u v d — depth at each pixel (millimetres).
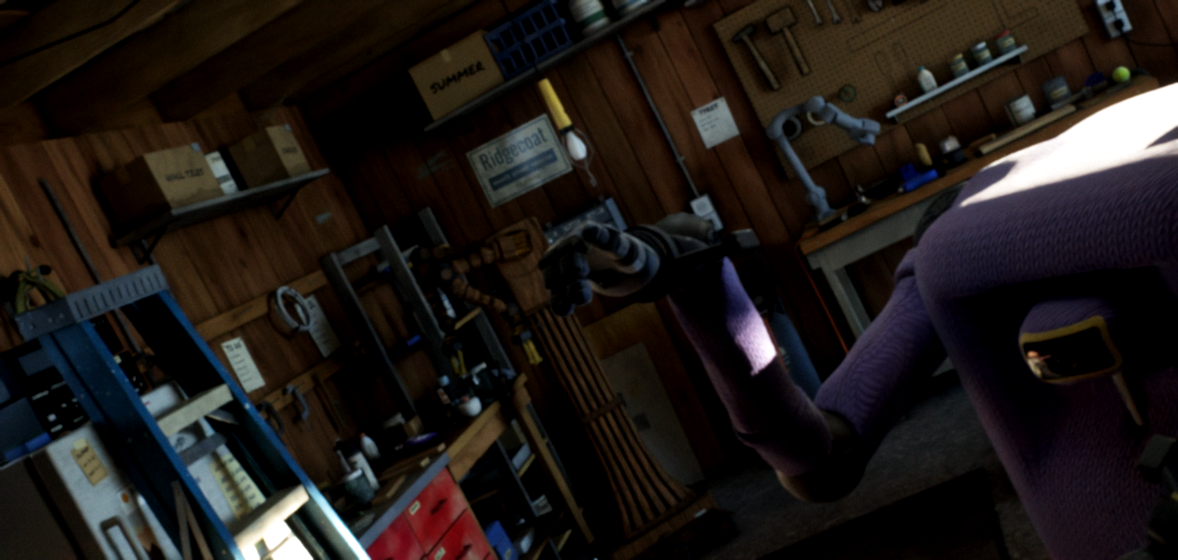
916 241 1402
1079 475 1206
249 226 5451
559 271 963
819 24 5836
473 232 6411
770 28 5822
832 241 5439
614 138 6166
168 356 3246
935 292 1246
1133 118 1199
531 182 6293
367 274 6294
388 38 5877
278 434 4862
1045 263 1099
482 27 6163
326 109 6411
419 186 6417
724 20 5918
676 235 1094
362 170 6462
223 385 3189
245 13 4369
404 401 5959
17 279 3801
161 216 4439
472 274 6459
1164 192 979
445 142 6342
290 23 5135
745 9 5889
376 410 5772
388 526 4127
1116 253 1026
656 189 6177
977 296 1221
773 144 5992
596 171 6219
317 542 3279
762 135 6020
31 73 3746
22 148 4301
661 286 1068
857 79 5853
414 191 6428
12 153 4243
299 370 5313
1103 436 1175
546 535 5482
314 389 5357
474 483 6065
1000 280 1156
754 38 5908
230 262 5186
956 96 5782
